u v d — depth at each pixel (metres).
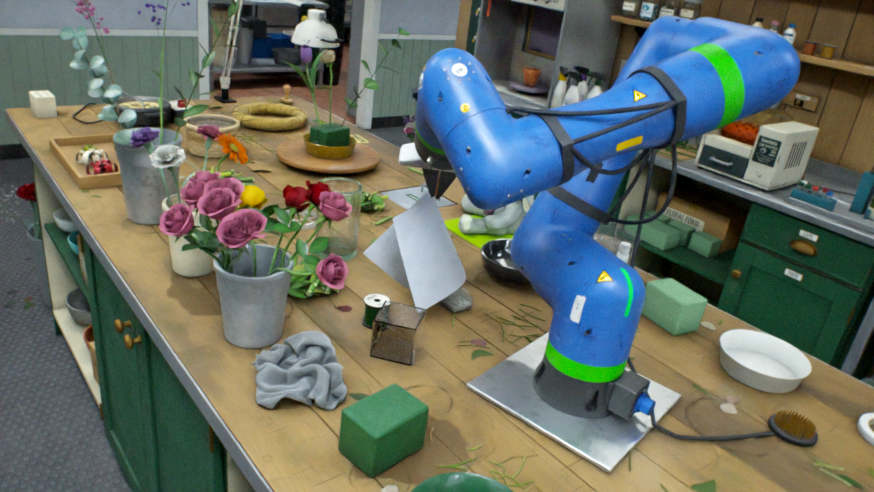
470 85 0.888
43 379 2.389
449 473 0.897
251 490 1.258
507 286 1.512
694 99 0.908
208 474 1.226
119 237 1.501
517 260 1.211
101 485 1.989
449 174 1.147
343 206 1.117
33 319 2.716
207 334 1.199
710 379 1.262
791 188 2.614
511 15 3.761
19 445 2.091
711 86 0.911
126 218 1.595
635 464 1.021
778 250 2.476
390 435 0.918
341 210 1.099
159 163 1.206
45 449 2.090
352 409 0.939
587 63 3.429
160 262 1.419
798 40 2.835
